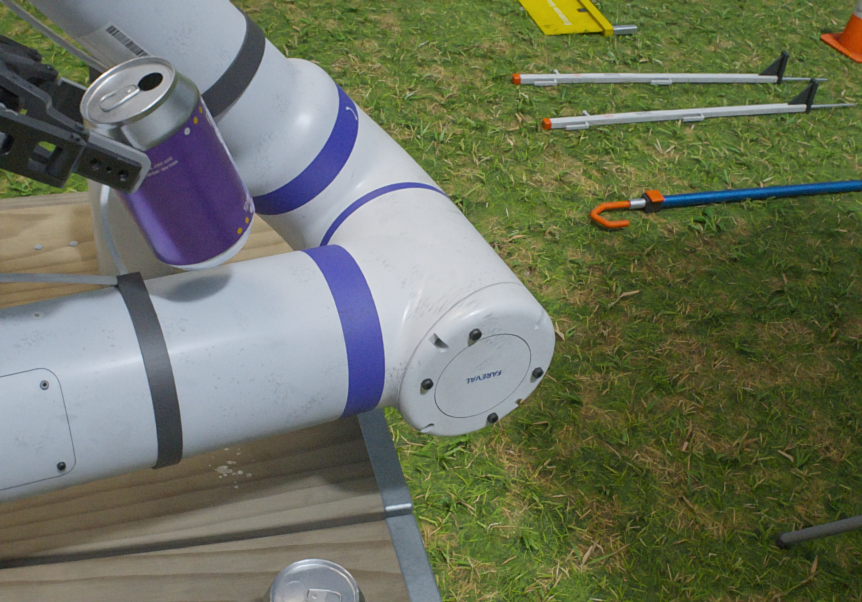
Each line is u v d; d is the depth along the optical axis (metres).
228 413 0.628
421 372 0.665
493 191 2.540
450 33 3.192
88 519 0.783
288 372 0.638
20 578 0.733
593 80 3.013
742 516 1.835
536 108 2.856
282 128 0.704
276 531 0.809
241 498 0.819
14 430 0.563
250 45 0.667
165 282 0.639
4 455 0.564
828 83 3.268
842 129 3.031
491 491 1.820
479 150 2.678
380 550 0.797
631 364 2.115
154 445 0.614
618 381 2.072
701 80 3.124
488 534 1.747
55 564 0.748
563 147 2.739
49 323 0.591
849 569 1.762
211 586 0.753
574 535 1.764
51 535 0.767
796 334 2.251
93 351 0.588
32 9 3.058
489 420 0.728
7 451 0.564
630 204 2.522
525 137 2.755
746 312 2.290
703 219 2.537
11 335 0.578
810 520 1.825
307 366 0.644
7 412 0.560
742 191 2.617
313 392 0.653
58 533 0.769
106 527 0.780
